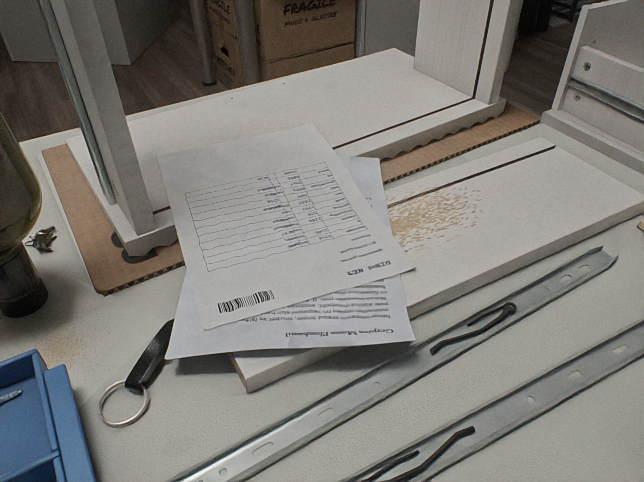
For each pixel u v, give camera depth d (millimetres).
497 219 402
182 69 2540
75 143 484
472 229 393
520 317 342
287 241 383
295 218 402
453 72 555
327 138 485
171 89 2367
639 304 353
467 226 396
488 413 292
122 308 357
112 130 327
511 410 293
